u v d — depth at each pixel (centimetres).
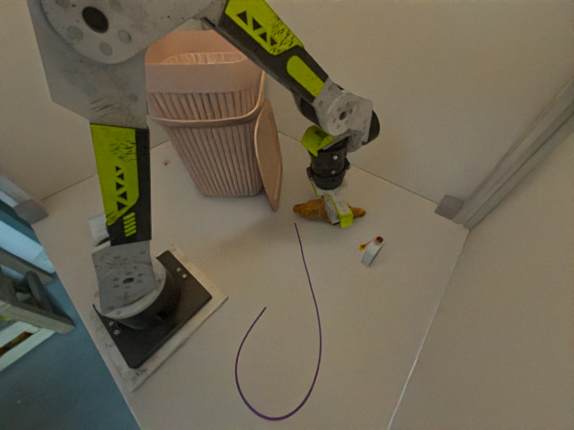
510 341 18.8
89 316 38.0
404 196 57.0
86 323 38.3
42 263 132.7
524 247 25.4
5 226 112.3
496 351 19.6
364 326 37.6
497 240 33.2
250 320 38.4
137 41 14.7
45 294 119.7
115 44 14.2
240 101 37.1
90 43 13.7
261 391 32.2
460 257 44.6
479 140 42.4
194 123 38.0
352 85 51.7
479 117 40.4
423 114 45.8
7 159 49.7
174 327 35.4
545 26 30.3
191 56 48.0
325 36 49.2
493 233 36.3
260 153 40.5
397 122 50.1
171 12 14.7
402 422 27.2
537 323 17.3
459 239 48.5
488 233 38.3
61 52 13.6
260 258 46.0
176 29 61.6
